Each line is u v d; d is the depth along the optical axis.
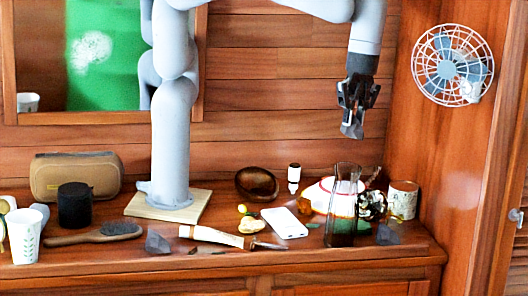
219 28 2.482
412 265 2.292
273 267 2.208
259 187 2.590
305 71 2.581
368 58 2.195
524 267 2.201
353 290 2.284
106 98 2.474
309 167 2.693
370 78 2.247
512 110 2.051
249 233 2.348
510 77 2.020
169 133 2.346
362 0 2.184
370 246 2.257
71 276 2.103
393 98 2.641
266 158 2.652
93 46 2.415
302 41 2.546
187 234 2.282
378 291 2.301
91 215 2.326
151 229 2.335
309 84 2.597
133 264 2.125
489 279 2.201
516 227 2.157
